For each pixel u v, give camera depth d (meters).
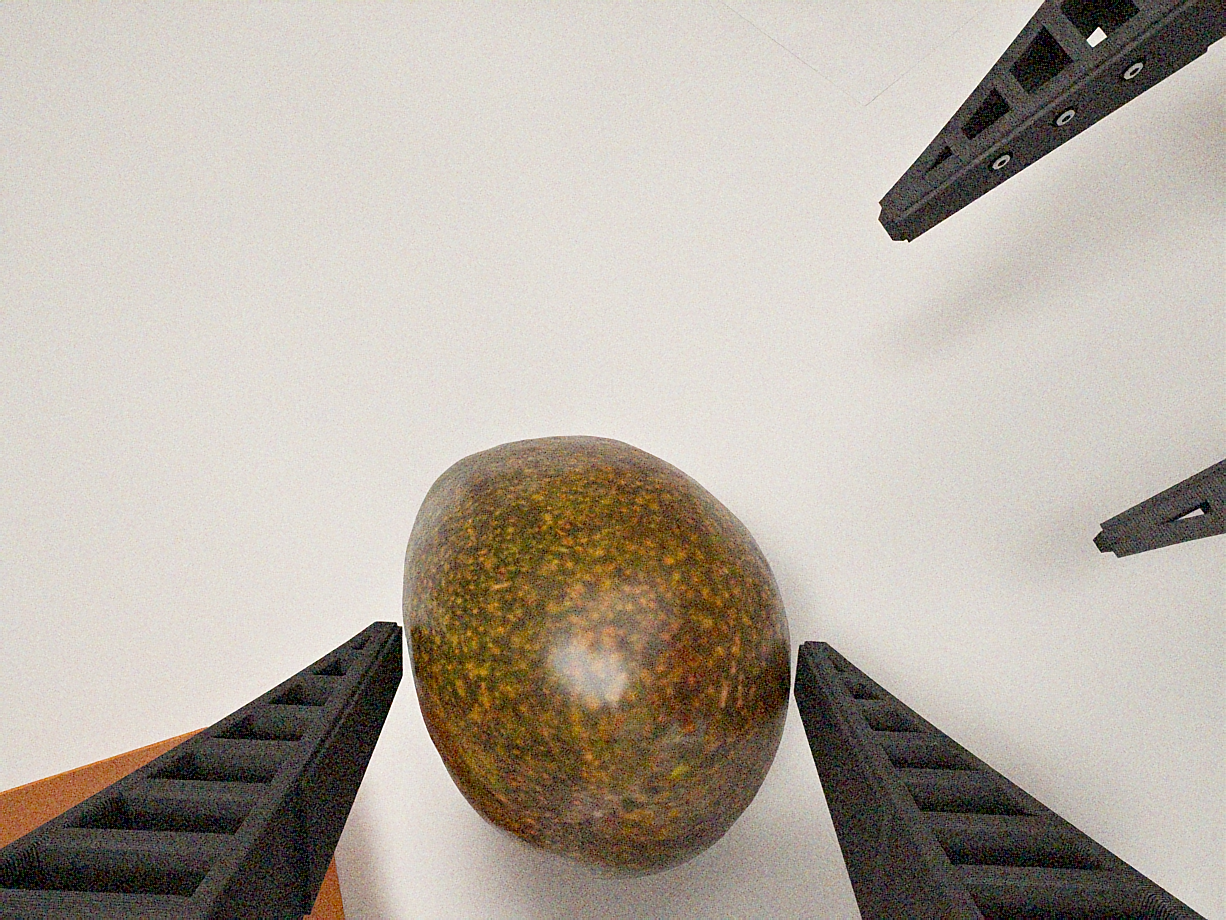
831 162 0.306
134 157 0.325
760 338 0.283
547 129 0.318
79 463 0.282
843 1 0.331
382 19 0.342
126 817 0.109
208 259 0.307
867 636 0.247
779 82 0.319
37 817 0.185
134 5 0.353
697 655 0.142
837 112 0.313
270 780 0.120
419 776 0.241
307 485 0.274
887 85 0.316
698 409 0.275
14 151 0.330
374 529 0.268
